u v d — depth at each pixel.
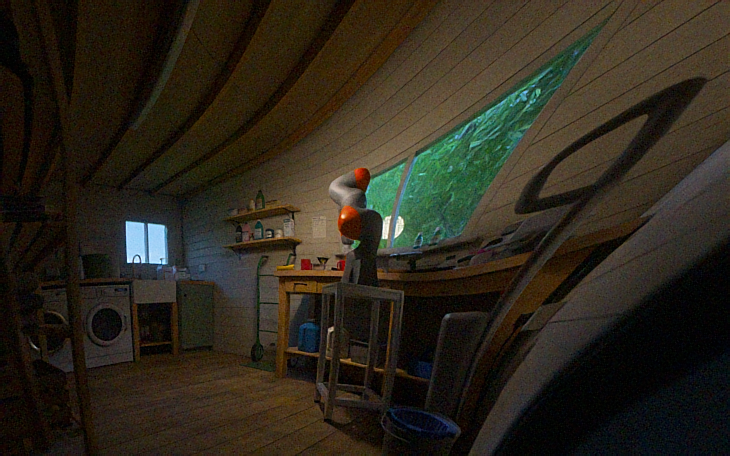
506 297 0.833
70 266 0.813
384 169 1.654
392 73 1.583
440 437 0.717
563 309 0.821
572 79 1.269
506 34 1.358
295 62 1.552
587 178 1.247
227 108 1.748
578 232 1.262
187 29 1.268
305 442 1.319
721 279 0.346
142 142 2.060
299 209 2.234
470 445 1.034
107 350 3.071
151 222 3.374
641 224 0.981
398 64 1.567
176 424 1.569
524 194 0.798
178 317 3.462
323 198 2.026
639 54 1.206
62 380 1.000
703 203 0.585
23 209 0.770
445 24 1.464
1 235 0.216
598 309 0.504
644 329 0.366
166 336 3.766
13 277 0.846
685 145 1.166
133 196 3.097
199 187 3.068
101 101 1.640
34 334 0.825
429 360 1.556
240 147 2.174
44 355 1.389
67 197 0.719
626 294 0.451
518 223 1.026
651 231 0.736
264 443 1.329
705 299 0.351
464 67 1.422
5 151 0.747
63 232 0.789
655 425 0.321
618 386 0.381
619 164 0.730
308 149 1.973
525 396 0.490
